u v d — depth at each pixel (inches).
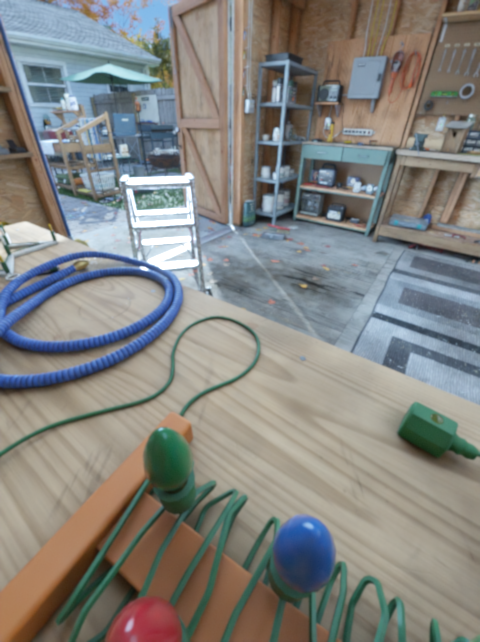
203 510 8.04
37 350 13.55
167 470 5.53
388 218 121.39
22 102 52.09
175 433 5.75
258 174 134.05
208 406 11.43
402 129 108.24
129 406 11.25
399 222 111.00
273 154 138.48
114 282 19.92
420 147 93.12
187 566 6.65
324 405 11.57
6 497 8.40
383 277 90.87
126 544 6.98
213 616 5.93
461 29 85.75
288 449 9.97
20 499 8.37
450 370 56.30
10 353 13.70
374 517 8.22
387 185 124.28
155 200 171.13
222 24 89.69
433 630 5.60
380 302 77.67
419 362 58.12
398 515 8.26
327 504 8.51
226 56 95.06
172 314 15.90
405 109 104.63
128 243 111.16
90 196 177.23
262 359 13.76
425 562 7.30
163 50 1294.63
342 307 75.39
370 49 101.56
